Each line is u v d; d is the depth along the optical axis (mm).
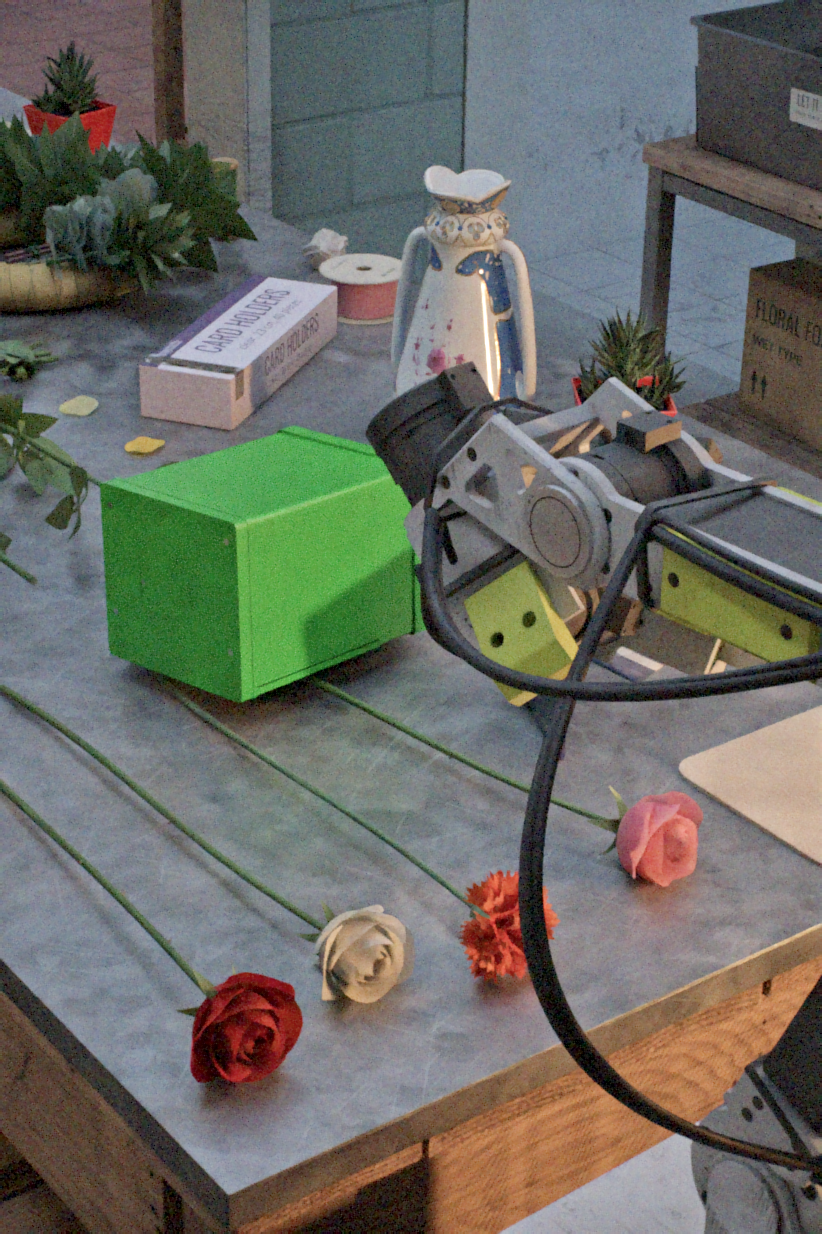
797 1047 1009
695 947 1444
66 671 1736
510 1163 1445
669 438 1041
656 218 3829
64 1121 1464
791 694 1724
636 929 1459
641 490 1021
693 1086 1528
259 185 4788
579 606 1077
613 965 1426
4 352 2241
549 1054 1356
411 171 5016
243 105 4696
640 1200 1278
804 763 1631
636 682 913
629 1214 1268
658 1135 1525
